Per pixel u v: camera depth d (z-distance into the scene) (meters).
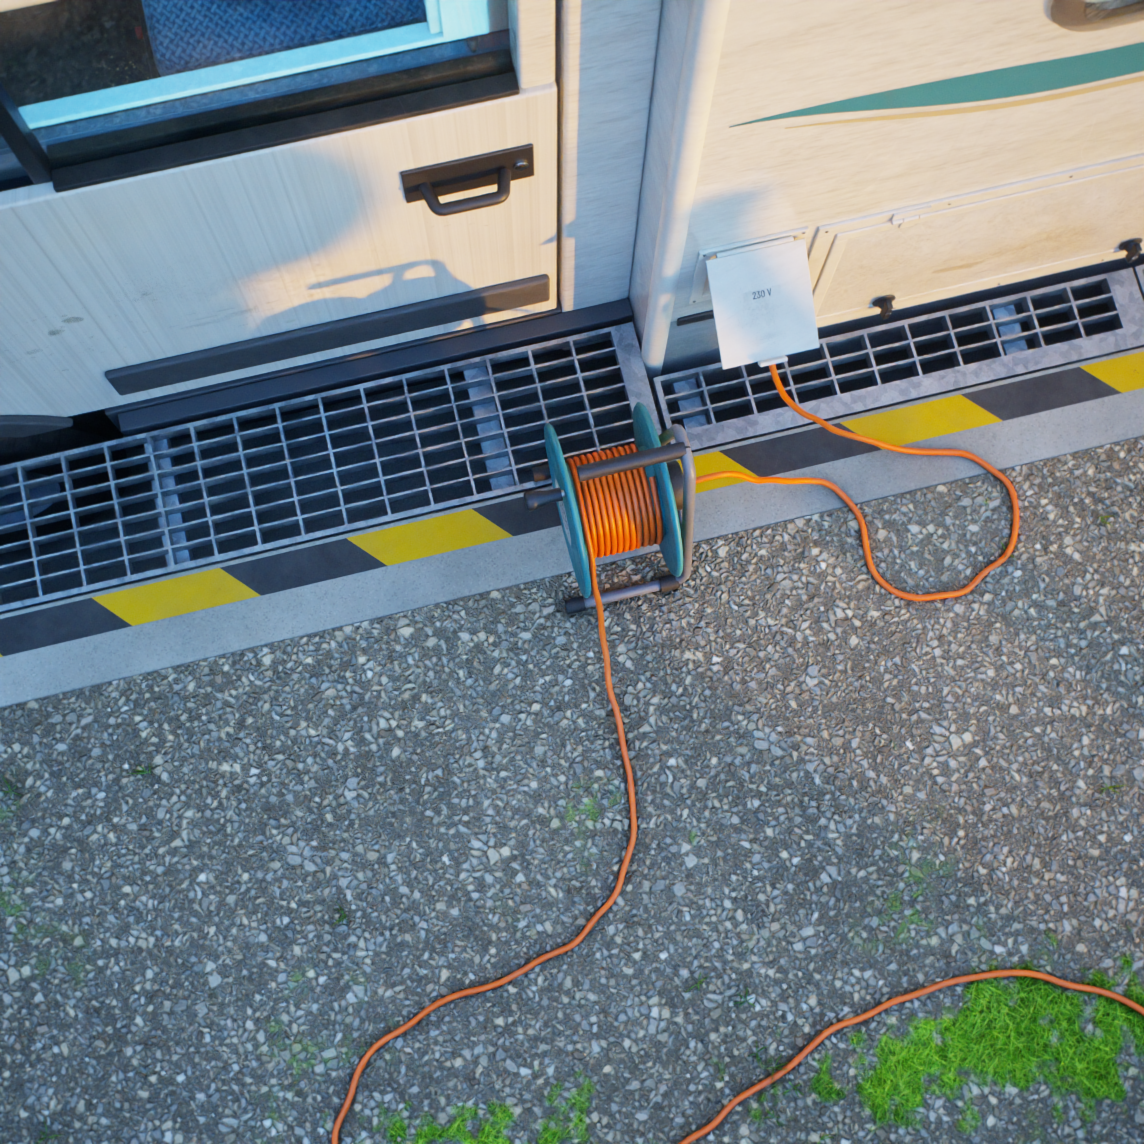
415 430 2.763
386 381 2.782
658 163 2.233
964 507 2.744
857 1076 2.536
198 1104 2.515
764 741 2.652
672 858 2.608
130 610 2.687
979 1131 2.520
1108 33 2.024
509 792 2.628
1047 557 2.727
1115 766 2.649
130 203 2.092
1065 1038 2.552
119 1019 2.542
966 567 2.721
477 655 2.678
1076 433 2.776
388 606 2.694
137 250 2.220
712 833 2.617
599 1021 2.550
